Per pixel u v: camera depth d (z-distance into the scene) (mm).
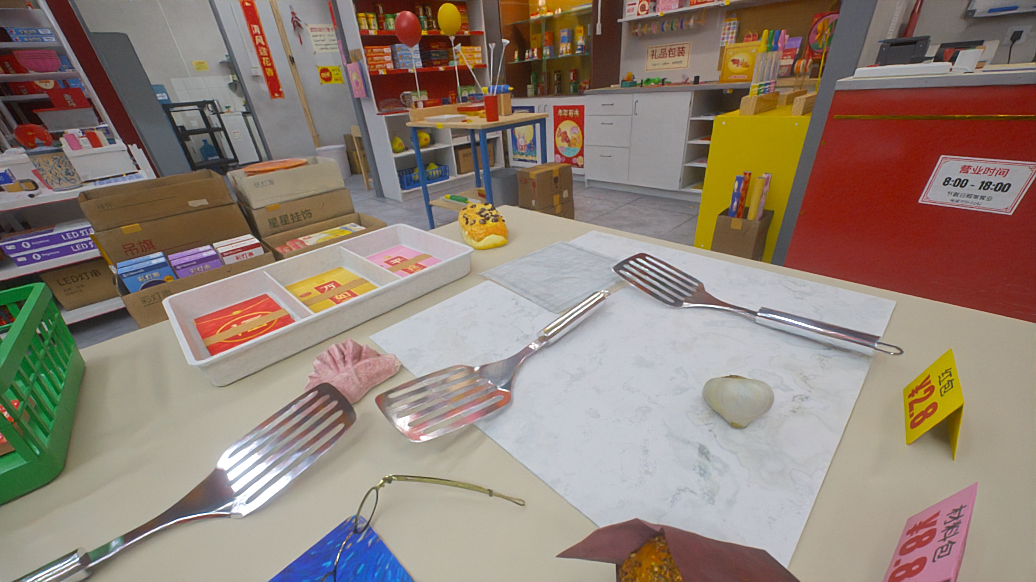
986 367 345
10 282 2115
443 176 4400
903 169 1304
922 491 254
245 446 331
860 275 1502
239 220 1531
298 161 1674
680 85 2996
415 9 3799
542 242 682
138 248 1352
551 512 261
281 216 1624
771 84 2048
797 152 1818
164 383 415
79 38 3673
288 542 257
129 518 281
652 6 3319
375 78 3801
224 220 1497
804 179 1823
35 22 2803
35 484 304
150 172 2055
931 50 2243
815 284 485
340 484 292
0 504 297
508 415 335
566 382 366
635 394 345
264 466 300
